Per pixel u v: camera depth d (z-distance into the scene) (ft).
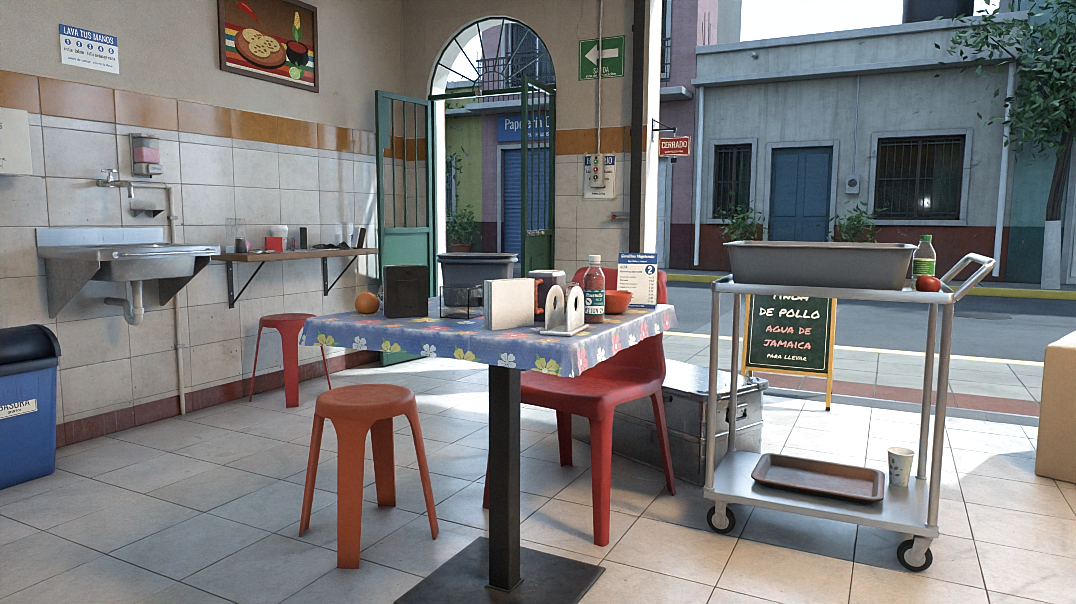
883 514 6.459
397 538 6.977
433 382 13.589
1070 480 8.535
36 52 9.136
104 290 10.080
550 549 6.763
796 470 7.552
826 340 11.872
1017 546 6.888
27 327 8.545
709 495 6.989
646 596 5.932
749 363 12.331
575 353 4.314
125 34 10.164
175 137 10.931
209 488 8.228
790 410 11.749
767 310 12.322
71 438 9.787
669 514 7.582
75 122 9.594
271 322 11.788
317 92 13.489
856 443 10.032
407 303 5.380
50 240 9.353
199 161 11.332
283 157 12.878
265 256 11.384
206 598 5.860
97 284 9.986
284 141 12.876
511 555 5.936
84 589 5.989
